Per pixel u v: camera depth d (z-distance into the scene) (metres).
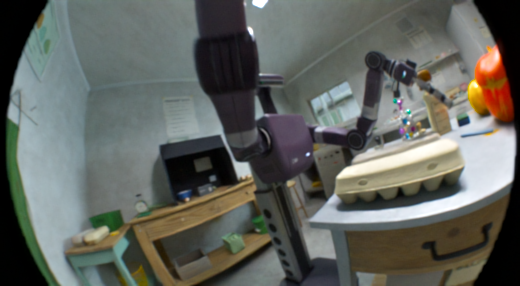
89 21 0.340
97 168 0.912
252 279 0.983
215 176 1.736
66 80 0.431
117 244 0.473
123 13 0.536
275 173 0.559
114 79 1.115
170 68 1.504
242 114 0.265
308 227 1.665
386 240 0.176
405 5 0.839
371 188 0.224
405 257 0.136
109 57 0.821
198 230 1.411
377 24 1.389
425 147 0.175
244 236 1.594
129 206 1.045
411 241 0.134
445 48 0.639
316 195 2.729
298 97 2.960
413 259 0.120
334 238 0.267
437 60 0.775
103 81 1.015
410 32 1.022
